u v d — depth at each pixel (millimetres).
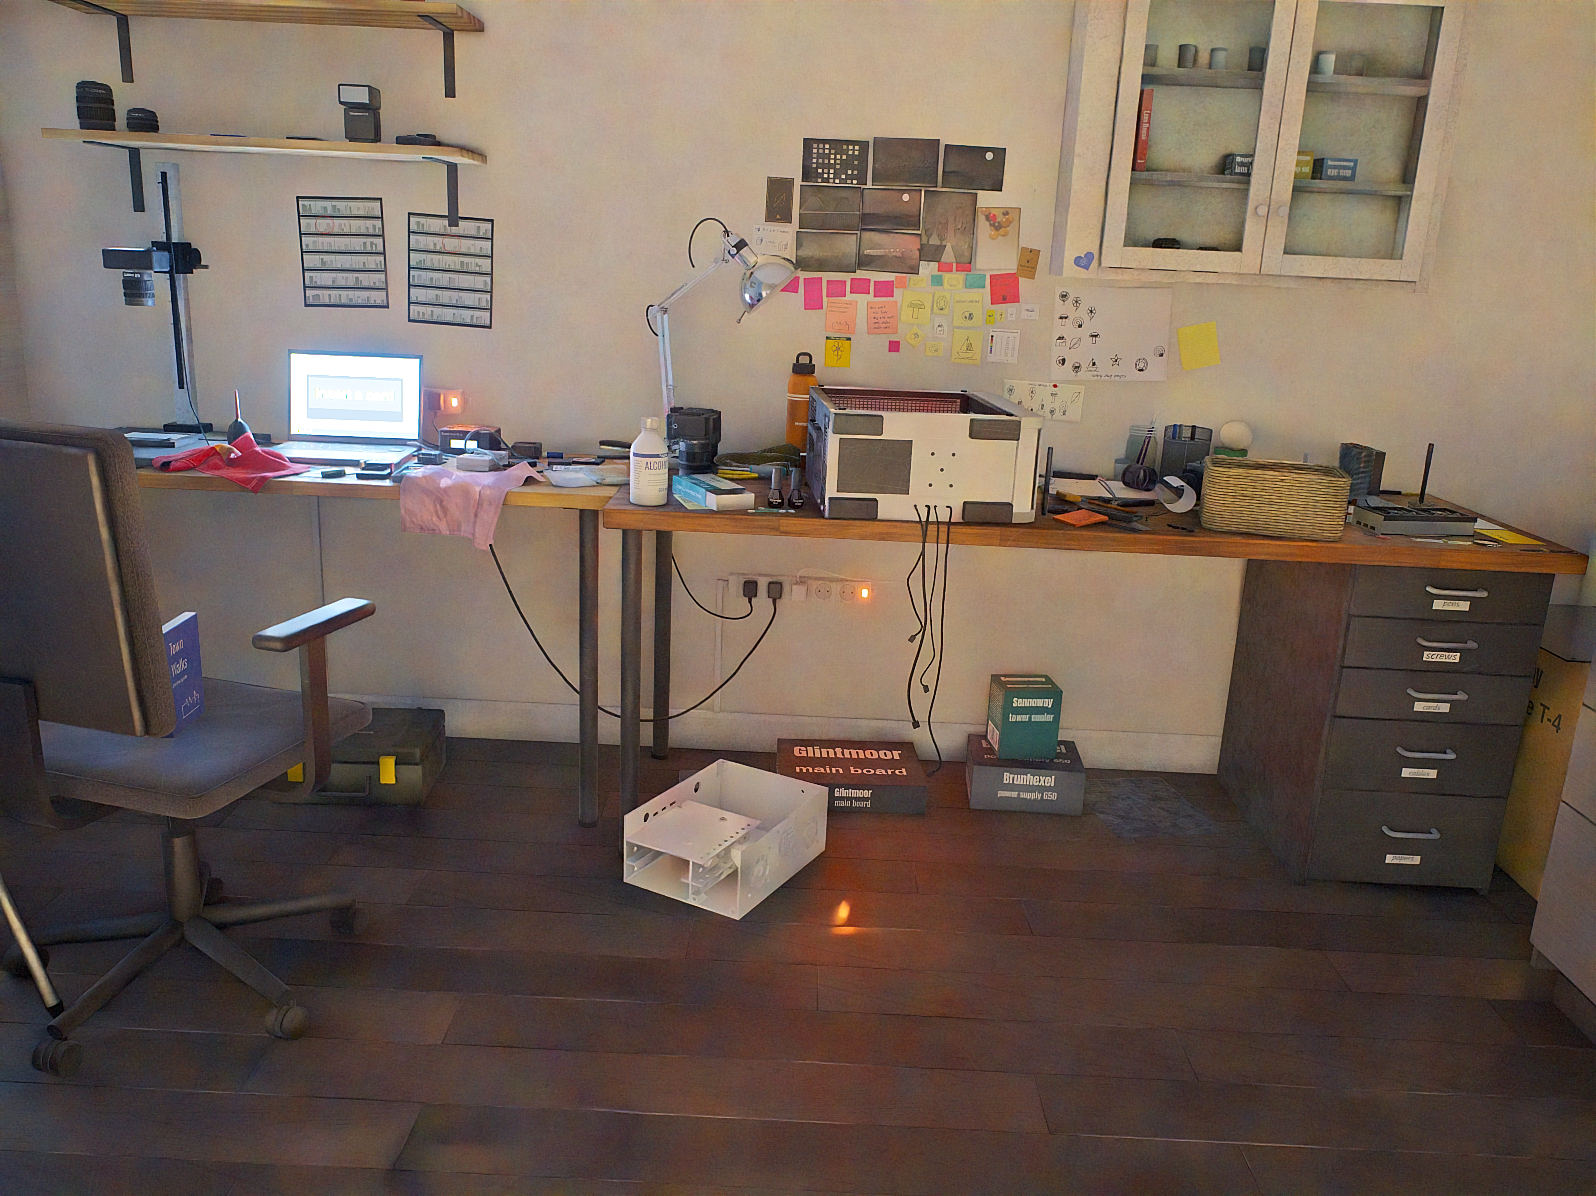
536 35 2778
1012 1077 1960
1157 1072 1989
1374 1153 1826
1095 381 2956
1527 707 2675
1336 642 2492
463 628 3142
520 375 2975
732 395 2979
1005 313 2919
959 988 2194
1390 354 2929
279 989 1957
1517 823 2692
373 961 2191
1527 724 2672
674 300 2822
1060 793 2898
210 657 3173
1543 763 2608
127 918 2084
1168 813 2948
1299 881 2622
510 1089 1876
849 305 2918
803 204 2861
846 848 2696
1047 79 2784
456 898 2415
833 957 2272
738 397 2980
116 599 1618
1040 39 2763
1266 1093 1950
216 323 2954
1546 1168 1812
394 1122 1795
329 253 2907
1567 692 2539
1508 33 2744
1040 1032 2078
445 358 2967
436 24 2681
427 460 2762
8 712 1707
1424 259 2701
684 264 2901
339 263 2912
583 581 2593
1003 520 2386
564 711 3181
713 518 2377
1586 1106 1955
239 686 2180
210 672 3184
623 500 2458
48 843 2554
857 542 3068
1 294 2889
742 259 2694
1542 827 2601
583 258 2902
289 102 2823
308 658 1870
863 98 2801
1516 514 3023
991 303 2910
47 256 2920
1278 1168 1786
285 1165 1701
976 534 2377
